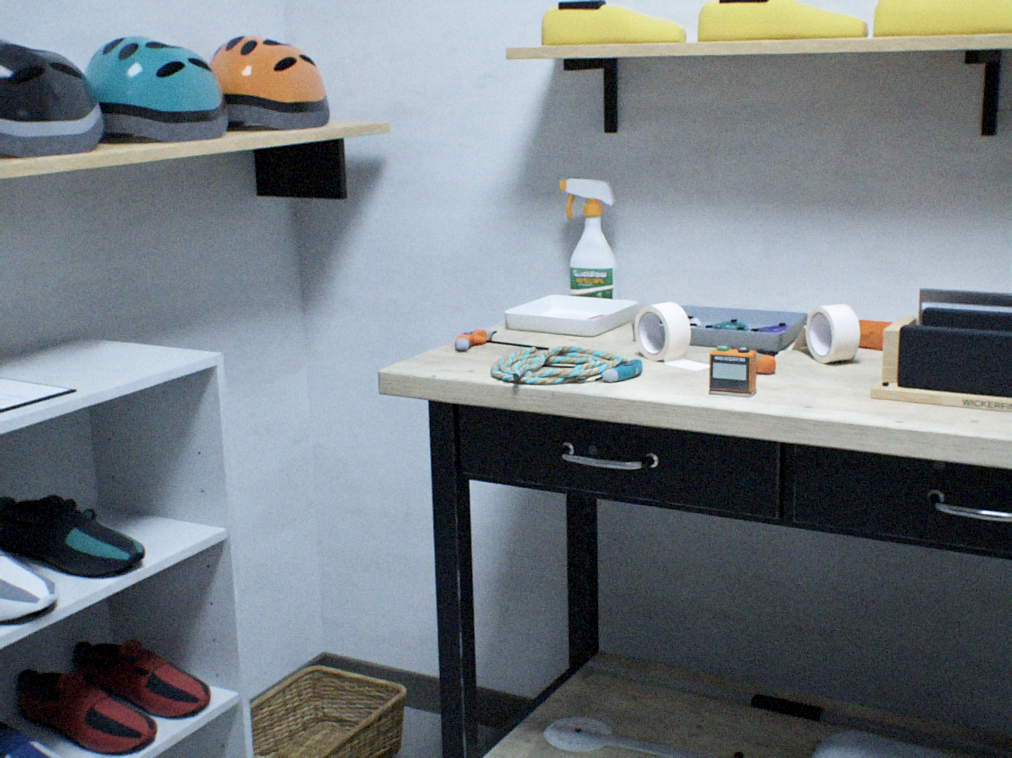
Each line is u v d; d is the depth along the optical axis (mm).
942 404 1751
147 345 2225
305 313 2836
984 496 1692
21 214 2181
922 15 2011
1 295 2162
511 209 2552
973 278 2184
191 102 2148
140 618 2356
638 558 2588
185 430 2210
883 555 2357
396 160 2648
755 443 1821
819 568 2418
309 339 2846
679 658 2594
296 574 2905
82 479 2306
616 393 1852
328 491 2912
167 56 2135
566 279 2529
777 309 2349
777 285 2340
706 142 2344
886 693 2411
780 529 2437
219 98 2217
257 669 2819
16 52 1900
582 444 1947
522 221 2546
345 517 2905
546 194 2510
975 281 2184
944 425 1665
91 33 2274
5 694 2207
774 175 2300
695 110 2340
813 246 2295
